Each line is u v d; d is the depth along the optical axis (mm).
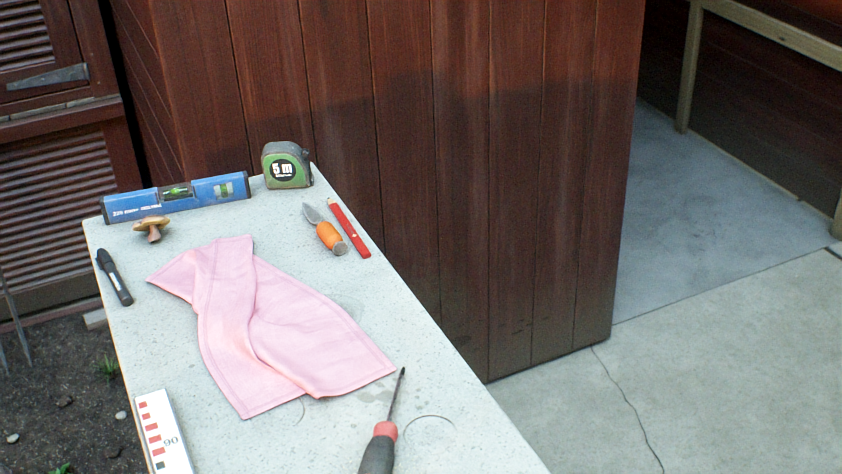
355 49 1612
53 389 2196
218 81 1530
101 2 2520
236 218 1342
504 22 1721
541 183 1976
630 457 2038
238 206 1370
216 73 1521
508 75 1788
